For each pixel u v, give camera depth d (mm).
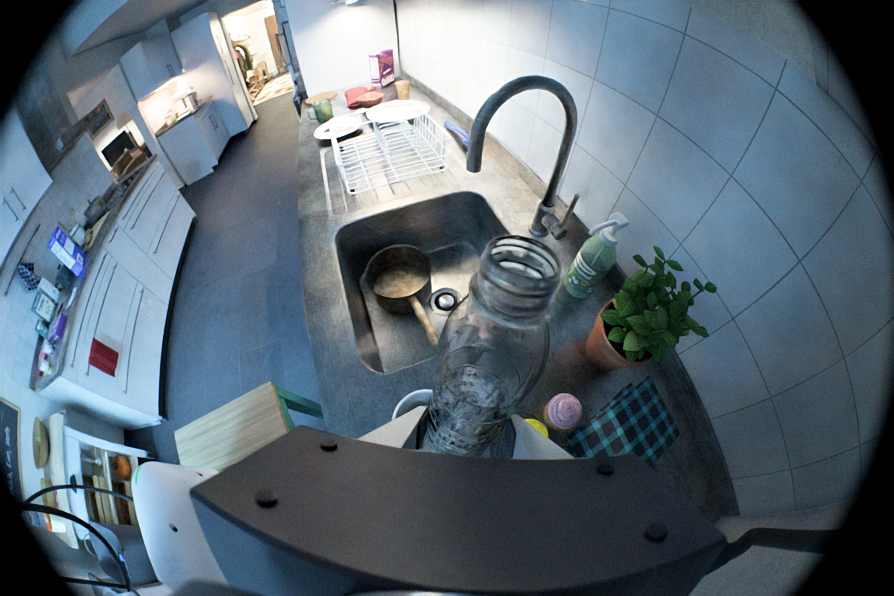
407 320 717
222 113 2701
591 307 504
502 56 542
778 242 159
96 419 761
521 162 687
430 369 454
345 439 90
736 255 234
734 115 156
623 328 364
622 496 53
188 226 1919
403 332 700
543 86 302
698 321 328
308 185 746
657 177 331
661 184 329
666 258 370
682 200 301
